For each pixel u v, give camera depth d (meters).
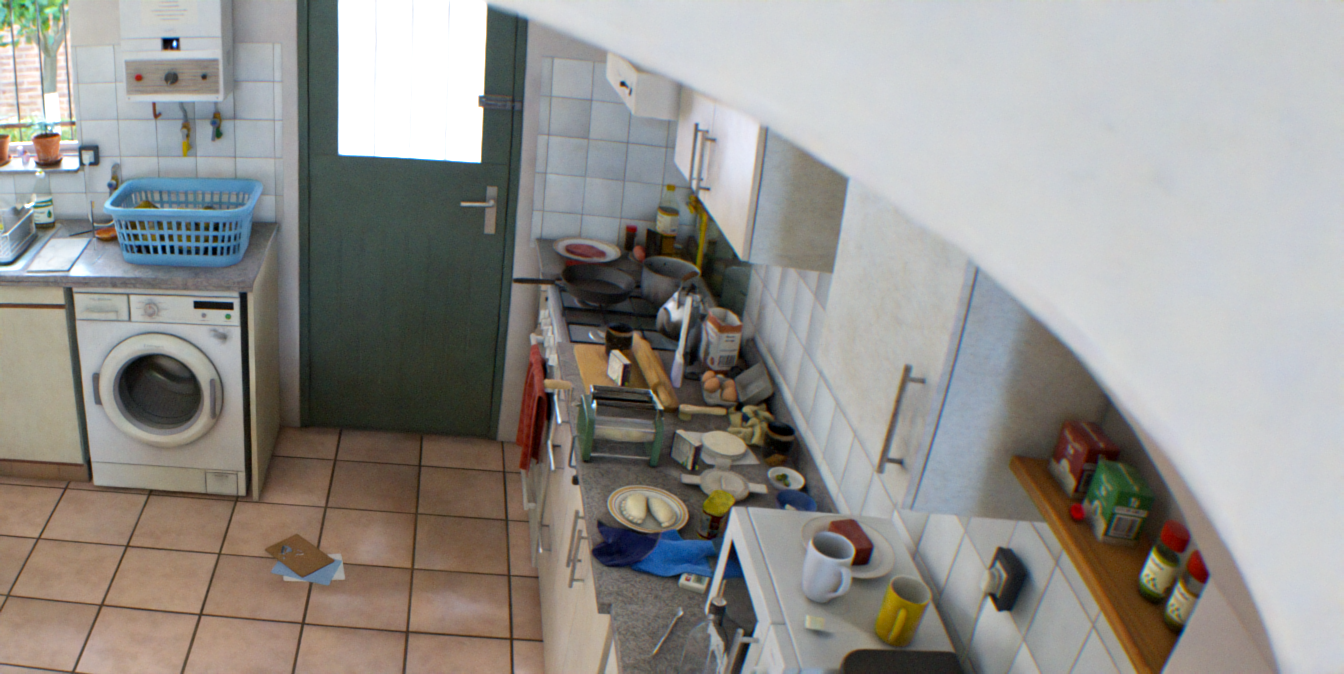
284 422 4.564
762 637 1.676
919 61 0.358
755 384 2.857
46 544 3.893
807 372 2.544
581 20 0.383
